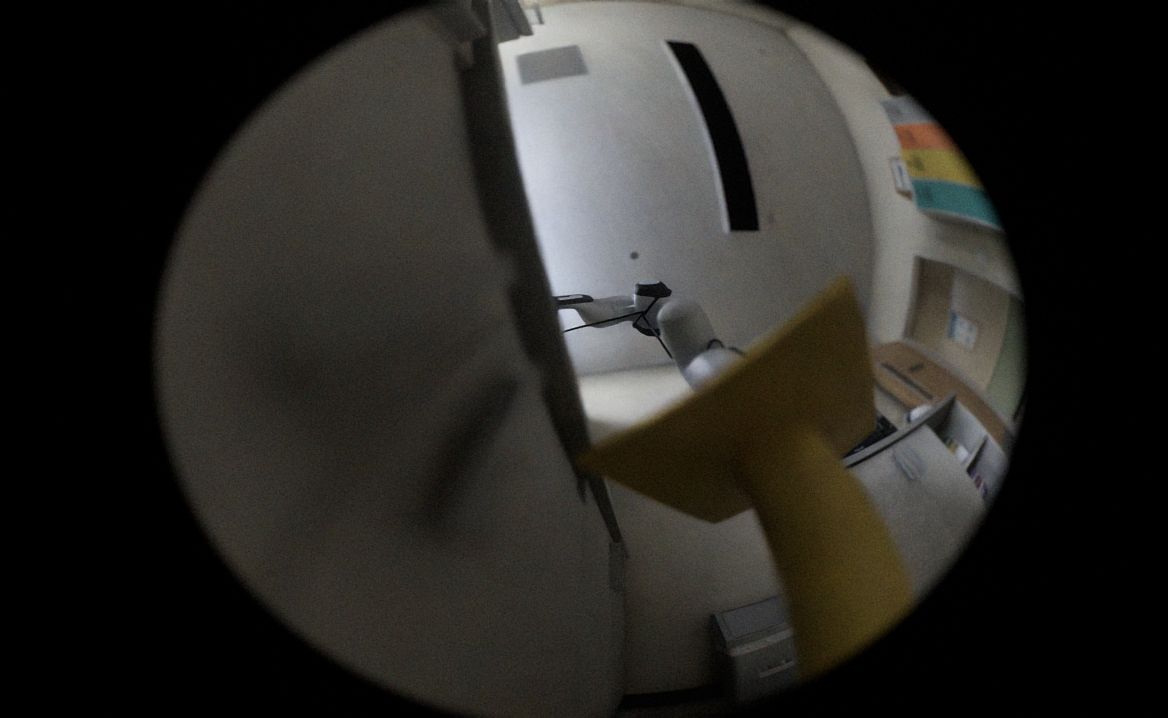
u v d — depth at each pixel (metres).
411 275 0.074
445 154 0.135
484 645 0.059
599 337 2.308
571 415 0.401
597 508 0.524
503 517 0.154
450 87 0.110
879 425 0.613
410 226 0.111
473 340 0.184
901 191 0.714
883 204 1.161
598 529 0.481
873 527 0.083
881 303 1.733
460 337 0.159
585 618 0.220
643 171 1.597
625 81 1.123
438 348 0.134
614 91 1.195
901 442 0.486
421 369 0.117
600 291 2.104
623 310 0.842
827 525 0.114
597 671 0.144
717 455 0.254
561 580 0.206
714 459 0.257
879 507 0.343
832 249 1.724
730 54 0.707
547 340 0.338
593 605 0.277
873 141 0.712
